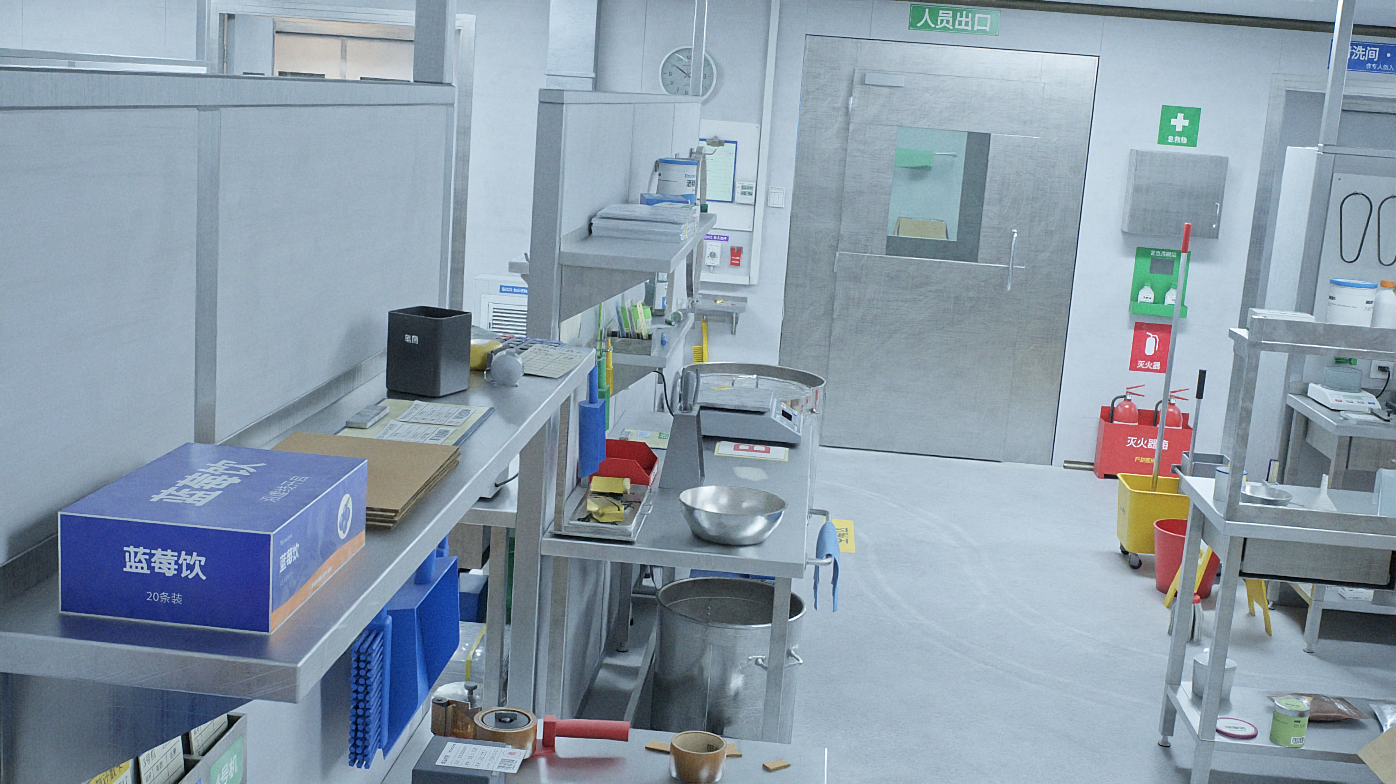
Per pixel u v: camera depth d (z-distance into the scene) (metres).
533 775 2.298
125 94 1.231
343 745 2.030
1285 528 4.012
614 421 4.700
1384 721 4.299
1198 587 6.054
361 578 1.218
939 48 7.885
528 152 8.148
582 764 2.348
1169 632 5.623
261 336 1.593
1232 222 7.919
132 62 6.283
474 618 4.575
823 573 6.062
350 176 1.849
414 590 2.020
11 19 8.241
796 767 2.393
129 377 1.287
